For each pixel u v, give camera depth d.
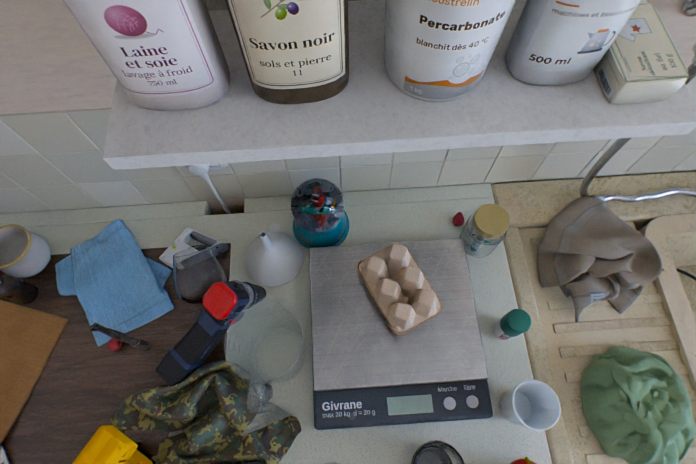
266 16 0.295
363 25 0.418
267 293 0.851
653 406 0.711
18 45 0.545
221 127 0.373
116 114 0.380
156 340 0.817
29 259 0.814
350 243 0.890
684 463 0.739
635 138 0.816
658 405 0.713
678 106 0.376
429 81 0.357
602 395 0.733
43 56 0.563
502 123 0.371
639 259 0.867
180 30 0.308
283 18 0.297
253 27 0.305
